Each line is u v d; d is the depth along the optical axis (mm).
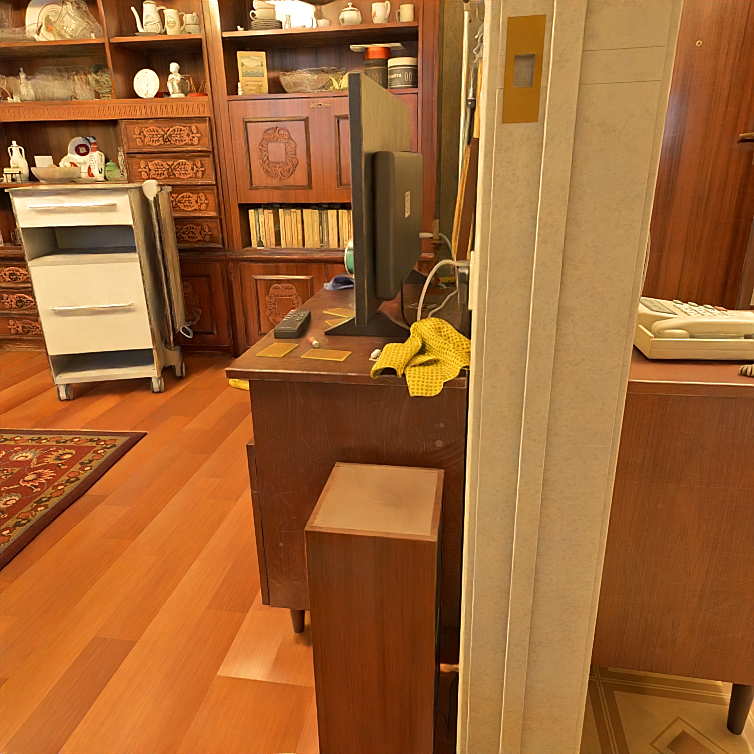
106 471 1961
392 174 1072
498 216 587
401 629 877
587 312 605
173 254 2553
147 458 2047
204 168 2812
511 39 533
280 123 2691
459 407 990
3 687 1166
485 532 715
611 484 674
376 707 939
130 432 2229
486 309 621
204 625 1303
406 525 850
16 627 1315
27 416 2416
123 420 2357
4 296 3158
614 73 530
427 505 898
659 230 3603
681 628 954
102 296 2421
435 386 948
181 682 1163
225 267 2913
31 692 1153
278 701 1117
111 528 1659
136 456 2063
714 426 833
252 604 1361
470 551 737
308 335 1214
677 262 3648
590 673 1164
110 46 2719
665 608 947
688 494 874
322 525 855
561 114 537
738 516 873
